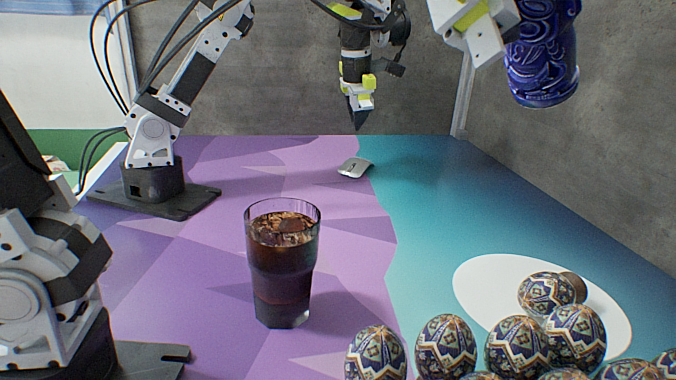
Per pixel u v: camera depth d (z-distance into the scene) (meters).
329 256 0.643
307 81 1.145
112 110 1.956
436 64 1.191
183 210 0.736
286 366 0.448
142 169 0.723
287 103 1.160
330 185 0.890
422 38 1.152
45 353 0.333
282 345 0.474
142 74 1.063
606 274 0.640
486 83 1.134
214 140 1.121
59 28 1.779
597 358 0.404
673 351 0.383
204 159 0.989
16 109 1.874
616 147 0.733
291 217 0.498
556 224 0.781
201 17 0.670
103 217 0.716
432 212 0.799
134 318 0.501
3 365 0.333
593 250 0.703
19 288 0.303
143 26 1.018
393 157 1.073
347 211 0.784
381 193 0.866
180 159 0.776
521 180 0.974
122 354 0.439
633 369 0.351
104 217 0.716
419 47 1.161
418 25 1.136
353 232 0.714
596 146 0.776
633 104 0.699
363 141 1.183
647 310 0.568
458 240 0.708
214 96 1.117
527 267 0.645
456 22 0.287
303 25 1.082
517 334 0.386
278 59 1.106
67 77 1.861
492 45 0.273
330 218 0.755
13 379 0.333
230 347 0.468
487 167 1.042
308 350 0.469
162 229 0.690
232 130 1.164
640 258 0.688
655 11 0.659
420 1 1.110
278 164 0.985
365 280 0.592
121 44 1.005
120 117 1.976
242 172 0.929
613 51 0.735
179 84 0.695
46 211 0.347
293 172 0.945
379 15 0.769
